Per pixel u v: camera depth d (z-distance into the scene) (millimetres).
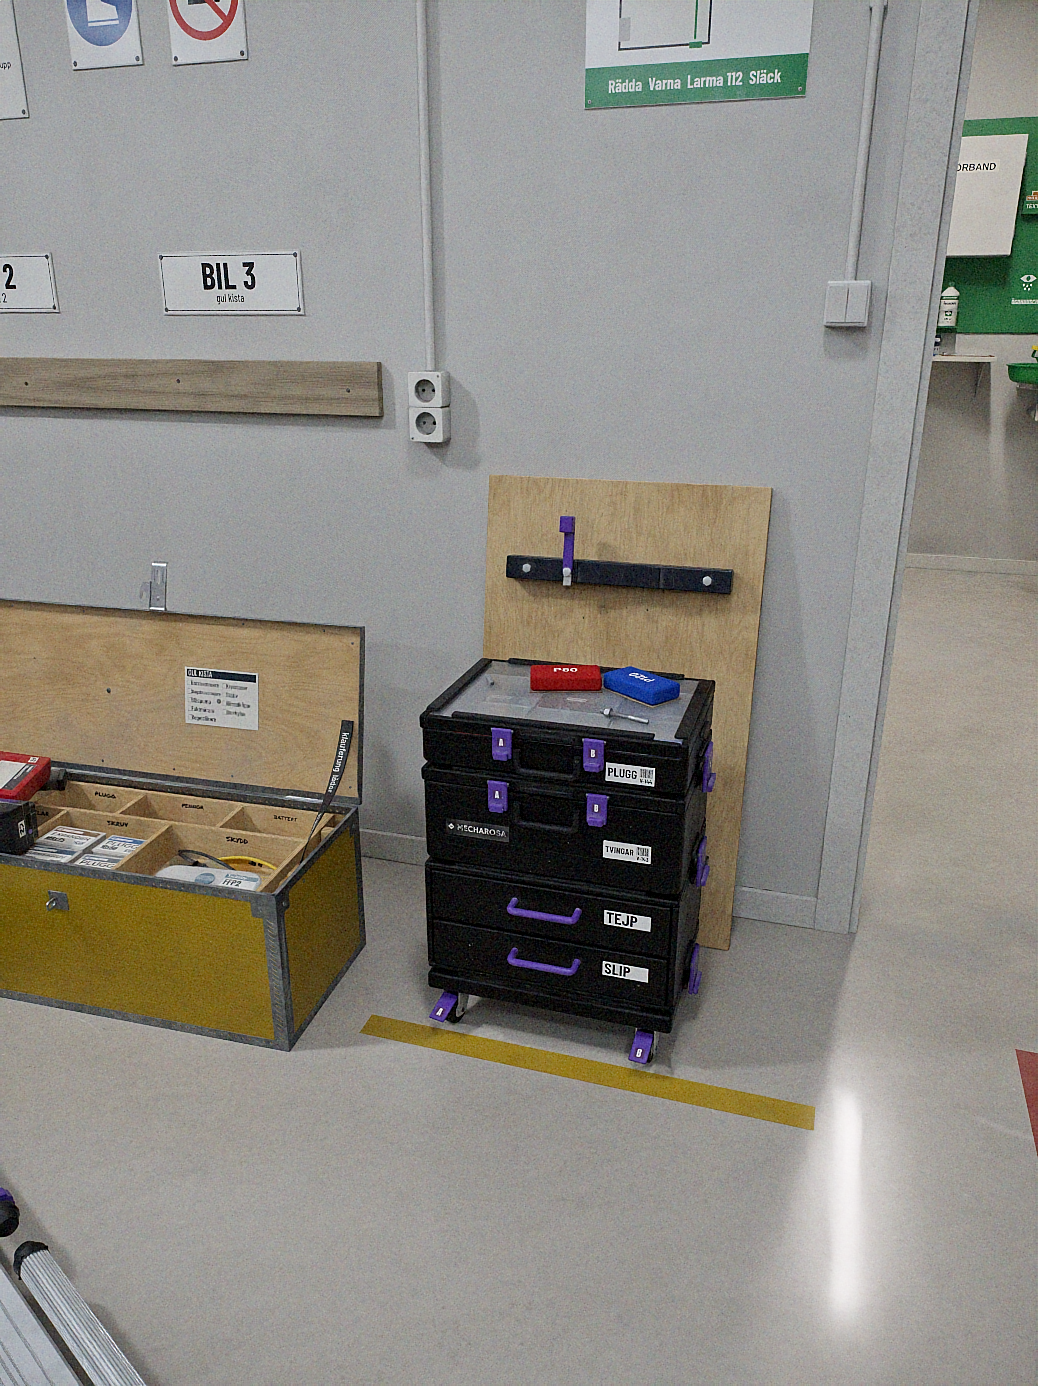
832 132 1540
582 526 1827
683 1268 1268
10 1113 1515
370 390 1871
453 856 1586
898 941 1933
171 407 2005
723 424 1726
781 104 1548
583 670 1631
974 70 4147
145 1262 1276
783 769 1895
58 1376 1064
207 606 2159
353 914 1853
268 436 1986
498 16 1624
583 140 1646
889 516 1683
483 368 1817
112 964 1679
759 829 1948
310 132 1772
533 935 1597
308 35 1720
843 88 1518
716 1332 1188
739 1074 1593
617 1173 1409
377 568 2009
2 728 1997
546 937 1596
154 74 1820
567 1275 1259
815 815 1905
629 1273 1261
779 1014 1731
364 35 1694
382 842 2209
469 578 1958
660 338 1711
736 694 1803
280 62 1748
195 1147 1453
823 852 1912
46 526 2216
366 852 2231
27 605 1936
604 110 1623
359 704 1780
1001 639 3752
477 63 1656
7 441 2173
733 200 1610
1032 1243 1302
